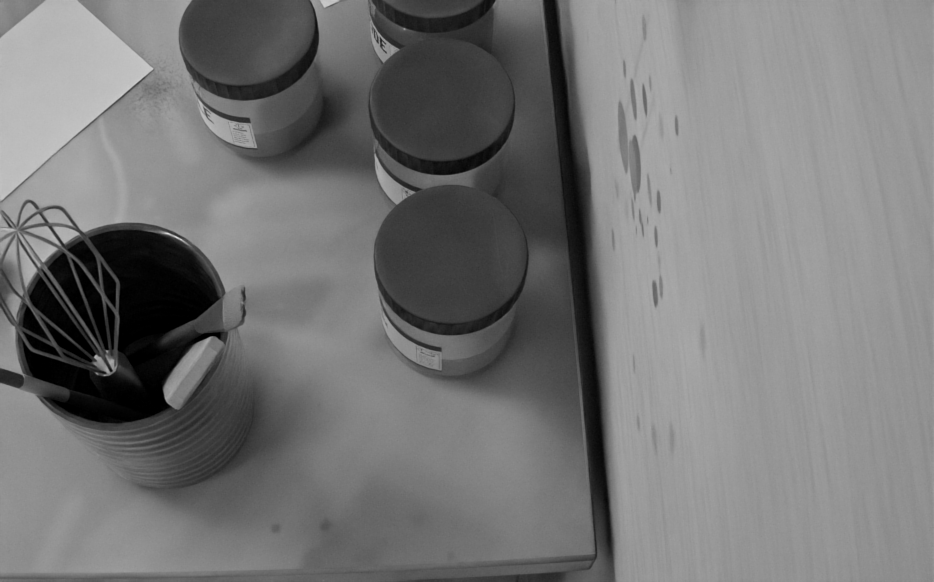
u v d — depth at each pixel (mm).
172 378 630
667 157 547
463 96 754
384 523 754
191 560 745
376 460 769
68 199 835
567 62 869
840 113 318
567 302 807
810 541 358
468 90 756
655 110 568
